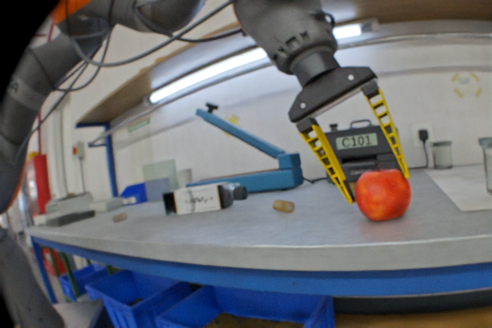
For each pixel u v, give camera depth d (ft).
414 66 2.885
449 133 2.888
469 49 2.512
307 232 1.099
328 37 1.018
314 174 3.675
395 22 2.786
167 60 3.128
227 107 4.001
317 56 1.035
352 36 3.098
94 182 6.025
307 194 2.187
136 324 2.952
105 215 2.995
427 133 2.907
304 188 2.626
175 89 4.035
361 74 0.998
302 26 0.978
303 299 3.201
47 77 0.992
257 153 3.944
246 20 1.066
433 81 2.831
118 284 4.320
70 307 1.641
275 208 1.665
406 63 2.916
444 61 2.706
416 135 3.034
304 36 1.001
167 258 1.248
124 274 4.489
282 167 2.613
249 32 1.132
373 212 1.050
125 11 0.949
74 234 1.818
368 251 0.861
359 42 2.519
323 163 1.155
